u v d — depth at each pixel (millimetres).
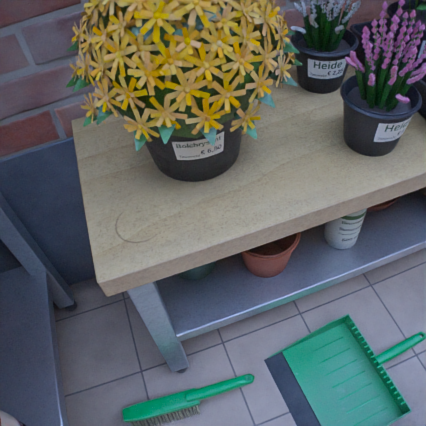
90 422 814
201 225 503
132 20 346
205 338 921
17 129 674
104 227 515
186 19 347
